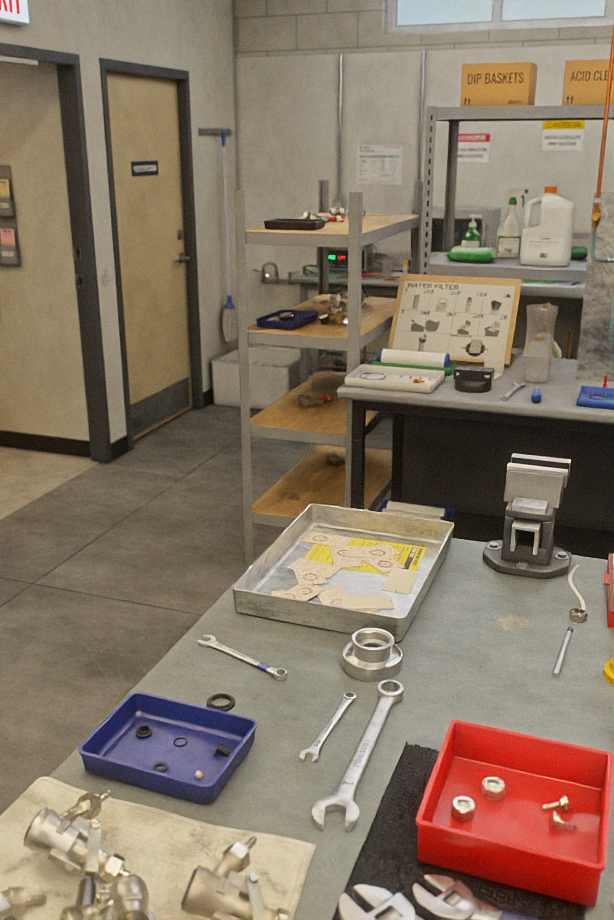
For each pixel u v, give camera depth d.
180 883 0.966
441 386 3.018
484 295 3.346
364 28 5.539
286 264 6.199
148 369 5.392
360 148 5.774
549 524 1.630
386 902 0.914
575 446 3.435
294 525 1.770
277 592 1.586
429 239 3.435
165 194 5.346
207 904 0.878
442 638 1.447
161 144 5.238
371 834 1.030
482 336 3.305
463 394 2.921
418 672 1.354
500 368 3.180
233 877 0.918
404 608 1.532
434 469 3.666
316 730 1.222
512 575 1.656
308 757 1.168
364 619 1.436
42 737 2.682
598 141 5.282
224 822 1.057
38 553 3.886
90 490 4.589
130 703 1.238
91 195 4.548
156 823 1.051
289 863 0.992
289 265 6.193
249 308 6.400
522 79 3.256
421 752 1.169
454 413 2.962
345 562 1.698
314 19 5.625
